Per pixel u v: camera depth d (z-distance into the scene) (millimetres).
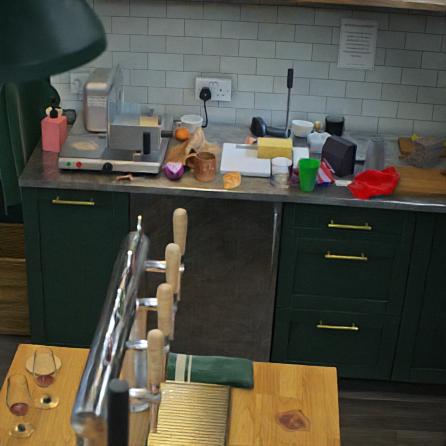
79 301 4081
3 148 4336
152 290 3979
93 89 3890
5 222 4649
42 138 3980
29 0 1147
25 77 1144
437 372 3999
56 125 3924
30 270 4028
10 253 4681
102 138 3822
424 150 3800
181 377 2643
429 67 3951
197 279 3922
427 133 4102
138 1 3994
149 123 3804
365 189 3625
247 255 3833
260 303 3937
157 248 3875
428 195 3632
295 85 4084
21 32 1139
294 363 4078
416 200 3615
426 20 3850
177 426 2461
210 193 3698
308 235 3762
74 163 3793
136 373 2499
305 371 2690
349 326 3955
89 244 3933
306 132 4061
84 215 3868
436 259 3741
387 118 4096
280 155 3848
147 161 3762
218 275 3899
